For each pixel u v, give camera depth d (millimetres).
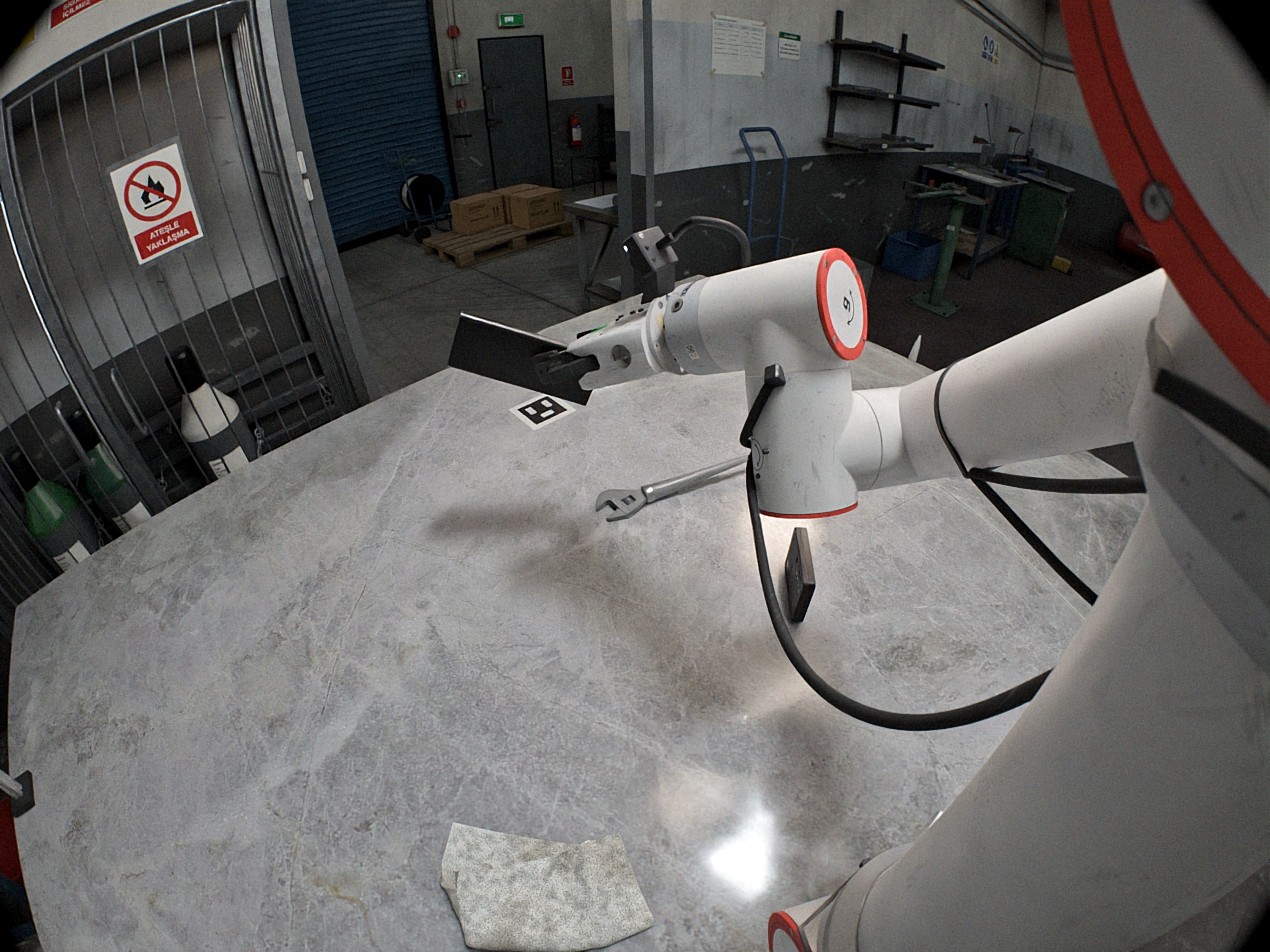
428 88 4677
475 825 467
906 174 3799
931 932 136
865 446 363
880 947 171
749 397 386
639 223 2419
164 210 766
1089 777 82
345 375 1259
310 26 3508
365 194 4933
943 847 144
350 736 531
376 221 5184
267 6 658
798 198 3036
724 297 375
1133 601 80
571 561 718
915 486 808
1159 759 64
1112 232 5491
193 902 364
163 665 579
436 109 4883
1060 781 92
